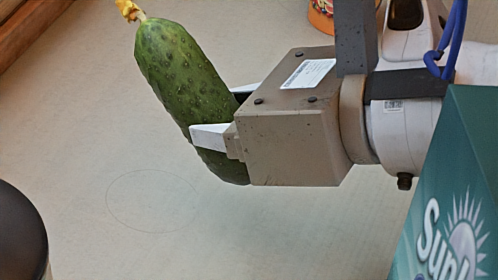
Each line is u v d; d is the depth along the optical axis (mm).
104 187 915
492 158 489
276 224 894
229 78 1033
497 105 517
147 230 881
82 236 873
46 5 1054
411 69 713
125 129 971
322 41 1085
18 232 553
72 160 938
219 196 914
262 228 889
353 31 736
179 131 973
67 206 897
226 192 918
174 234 879
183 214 897
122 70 1034
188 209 901
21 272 536
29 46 1051
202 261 859
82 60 1042
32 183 915
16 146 948
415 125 715
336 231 891
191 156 949
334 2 731
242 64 1050
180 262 857
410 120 716
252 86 853
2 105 987
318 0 1081
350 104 746
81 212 892
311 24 1105
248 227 889
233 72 1040
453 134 519
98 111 988
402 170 745
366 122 746
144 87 1017
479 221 484
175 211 899
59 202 900
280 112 749
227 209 903
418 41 729
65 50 1052
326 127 737
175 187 920
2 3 1001
